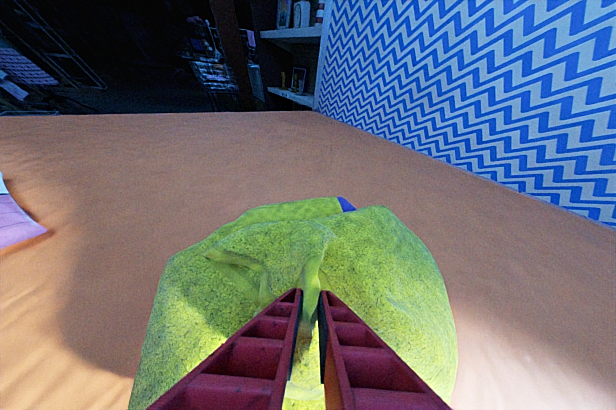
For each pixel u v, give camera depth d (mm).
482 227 242
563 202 318
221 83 1823
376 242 126
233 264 99
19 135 286
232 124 469
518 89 291
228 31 1689
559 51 245
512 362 122
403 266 123
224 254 86
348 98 583
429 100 401
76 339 105
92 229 165
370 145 471
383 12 382
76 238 156
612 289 184
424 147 467
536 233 246
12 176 208
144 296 127
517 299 161
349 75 533
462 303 152
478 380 112
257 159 323
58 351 100
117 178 229
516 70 283
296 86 1093
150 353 81
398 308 80
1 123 311
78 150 272
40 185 202
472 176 385
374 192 281
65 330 107
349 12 438
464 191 323
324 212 168
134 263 145
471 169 407
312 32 645
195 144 341
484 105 333
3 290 119
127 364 99
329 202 177
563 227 267
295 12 739
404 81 421
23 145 264
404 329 73
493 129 341
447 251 198
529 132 306
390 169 361
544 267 197
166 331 84
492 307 152
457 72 339
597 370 125
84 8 5559
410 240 147
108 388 92
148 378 76
